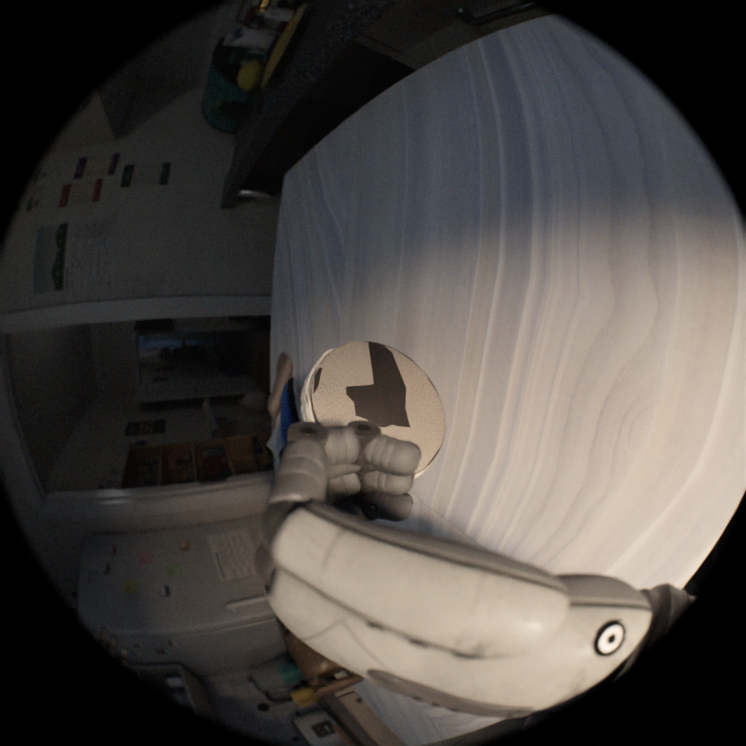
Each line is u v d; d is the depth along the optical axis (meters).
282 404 0.463
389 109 0.245
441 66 0.176
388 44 0.229
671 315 0.091
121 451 2.432
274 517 0.058
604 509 0.120
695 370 0.081
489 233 0.178
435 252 0.220
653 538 0.090
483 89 0.152
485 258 0.183
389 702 0.338
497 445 0.185
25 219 0.442
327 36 0.188
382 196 0.269
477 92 0.157
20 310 0.536
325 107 1.064
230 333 7.310
